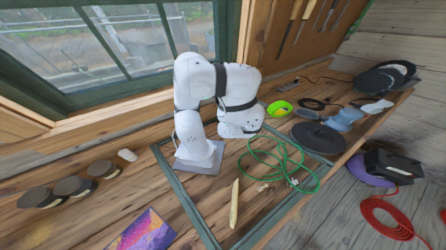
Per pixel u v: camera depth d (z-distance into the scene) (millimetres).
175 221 412
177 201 453
